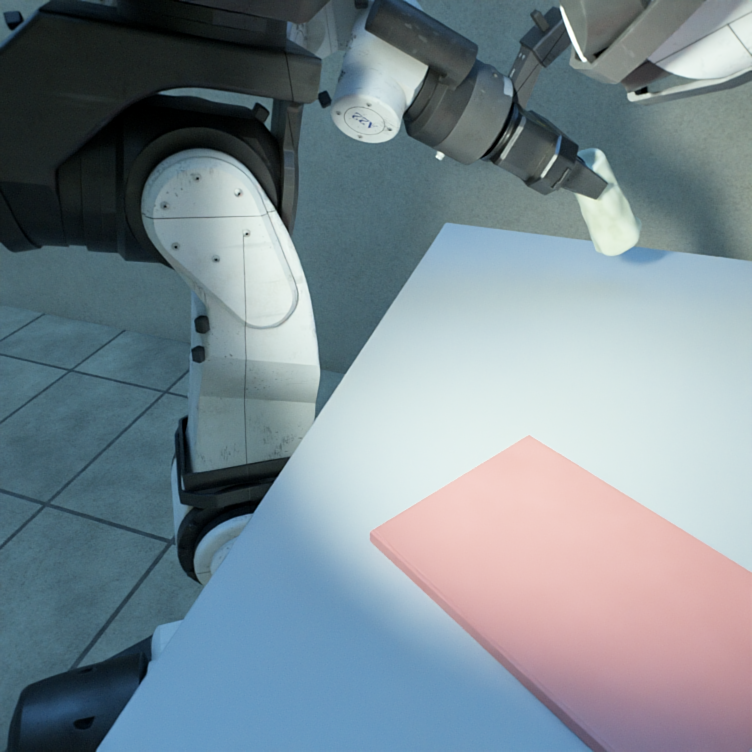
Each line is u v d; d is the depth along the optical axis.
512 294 0.759
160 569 1.421
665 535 0.432
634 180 1.497
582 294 0.761
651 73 0.319
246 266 0.473
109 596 1.360
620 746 0.317
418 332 0.680
